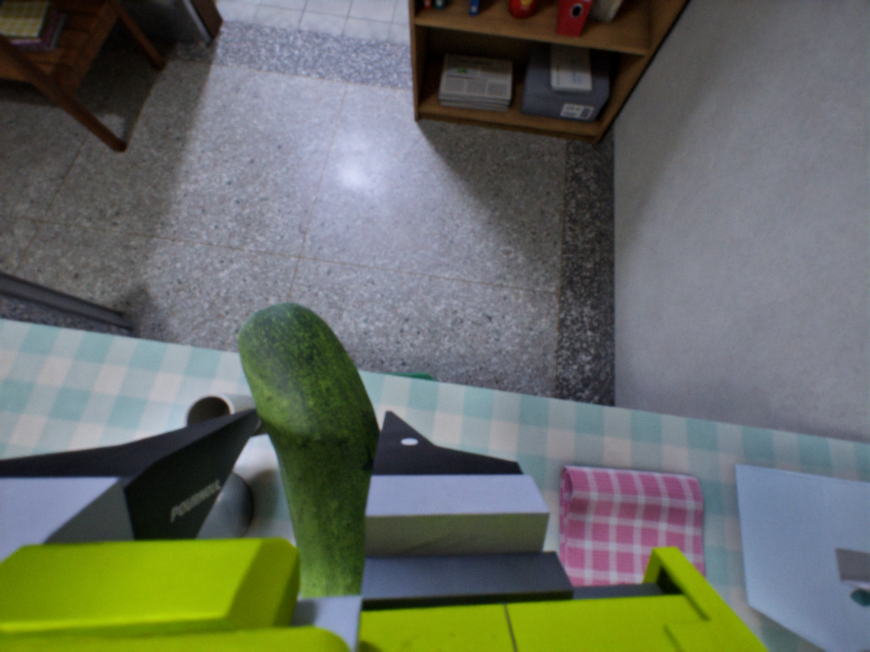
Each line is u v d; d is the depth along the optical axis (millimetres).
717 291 653
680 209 796
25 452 289
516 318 1126
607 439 306
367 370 1065
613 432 308
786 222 536
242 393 307
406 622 54
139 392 305
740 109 660
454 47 1292
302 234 1185
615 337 1009
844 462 307
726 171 673
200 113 1311
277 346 114
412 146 1299
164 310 1097
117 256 1142
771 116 590
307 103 1340
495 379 1069
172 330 1080
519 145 1316
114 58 1371
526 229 1217
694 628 55
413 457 84
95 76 1344
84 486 63
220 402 284
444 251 1184
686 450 306
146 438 90
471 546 66
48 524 55
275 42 1420
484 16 994
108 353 313
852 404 419
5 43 899
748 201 612
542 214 1236
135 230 1170
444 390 313
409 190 1246
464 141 1313
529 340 1107
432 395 312
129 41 1398
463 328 1111
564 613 57
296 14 1467
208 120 1303
